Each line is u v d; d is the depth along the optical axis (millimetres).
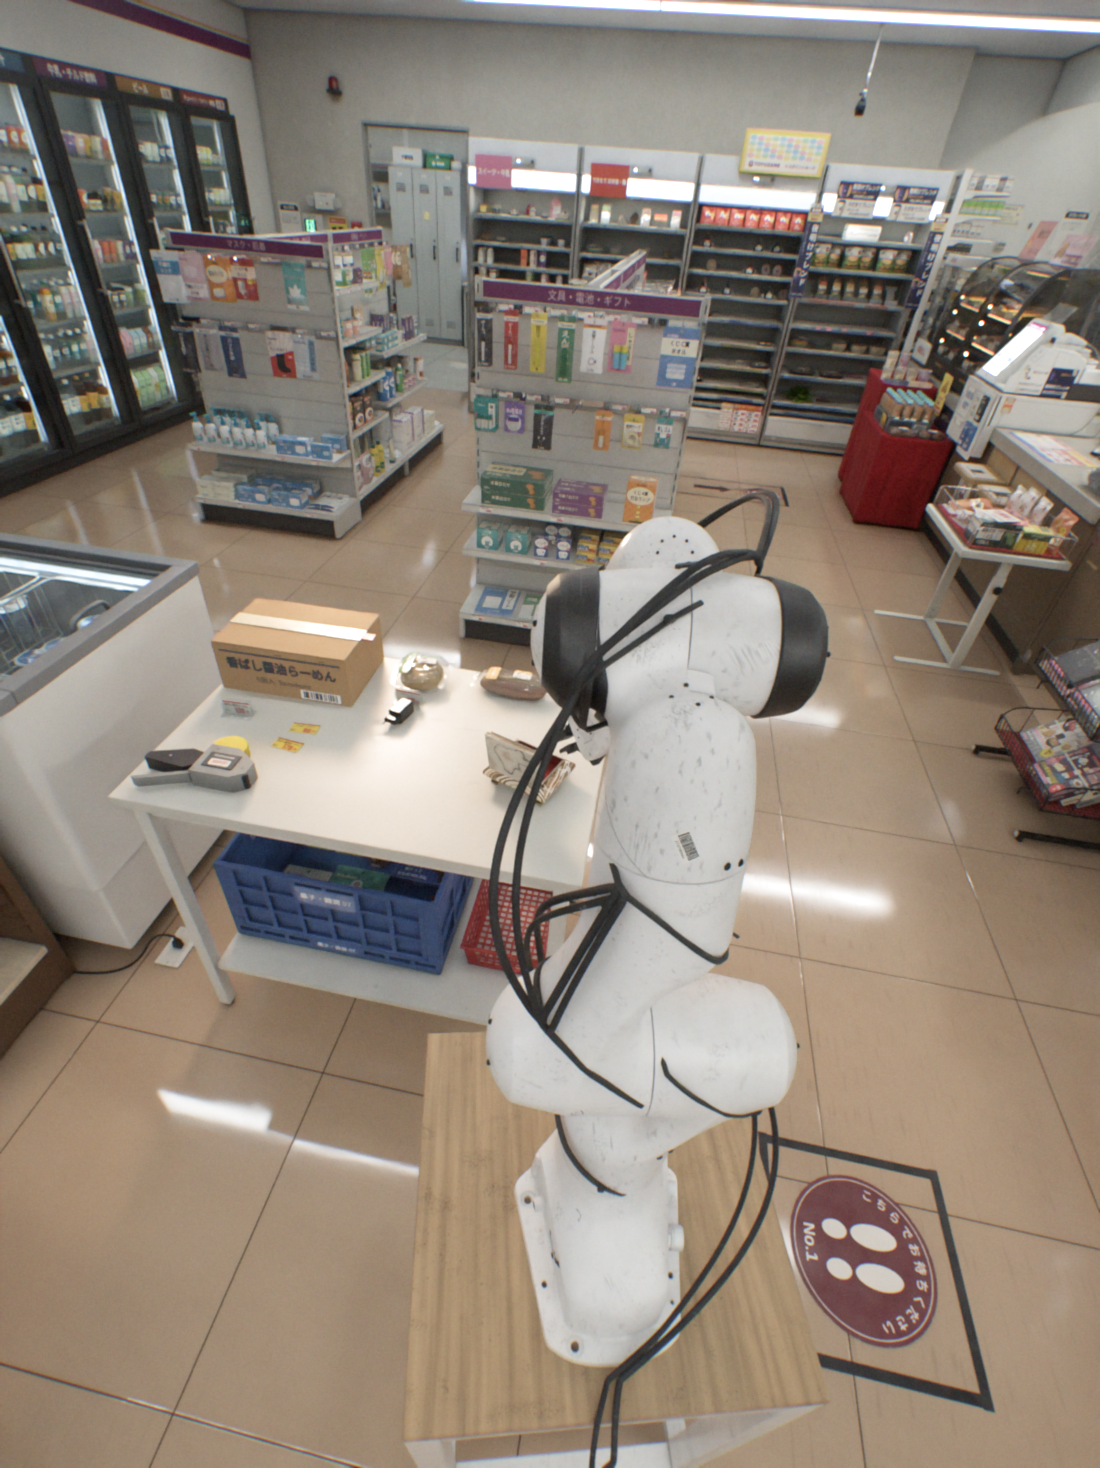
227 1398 1186
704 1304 663
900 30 4683
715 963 467
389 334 4563
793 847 2301
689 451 5926
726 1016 526
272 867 1789
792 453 6080
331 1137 1518
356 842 1204
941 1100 1667
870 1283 1370
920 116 5225
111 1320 1256
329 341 3637
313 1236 1375
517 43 5390
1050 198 5561
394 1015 1750
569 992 468
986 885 2222
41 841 1528
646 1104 516
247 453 3854
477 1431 616
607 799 455
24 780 1398
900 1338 1305
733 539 4412
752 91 5311
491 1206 753
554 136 5692
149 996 1748
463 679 1624
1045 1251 1433
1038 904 2173
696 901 441
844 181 4952
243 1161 1471
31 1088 1559
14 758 1359
